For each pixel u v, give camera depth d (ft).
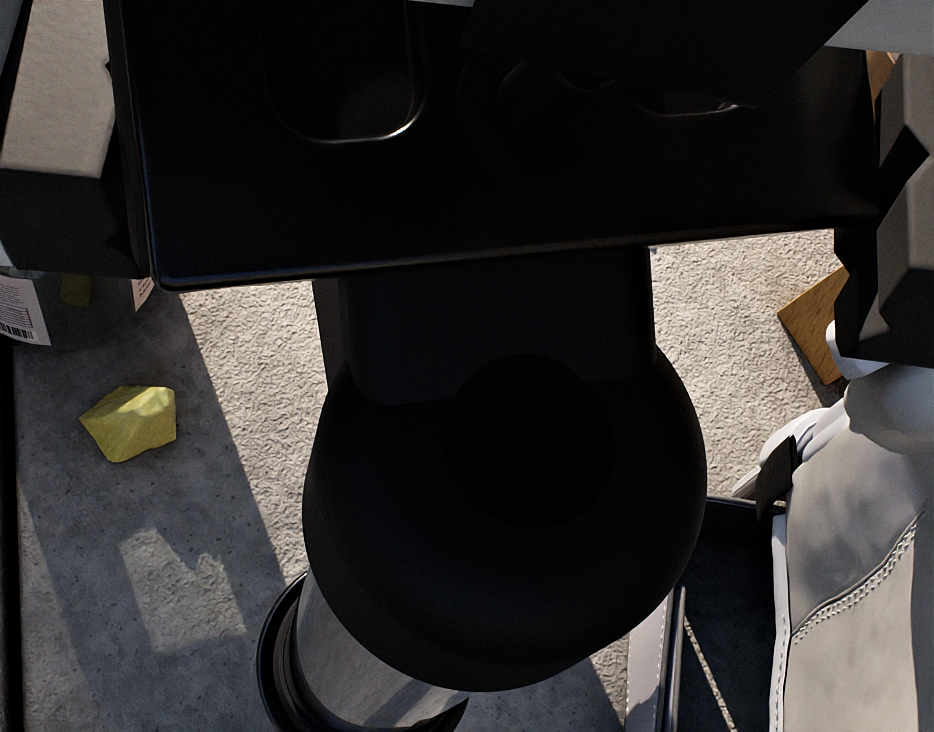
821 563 1.270
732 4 0.169
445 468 0.328
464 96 0.298
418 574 0.322
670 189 0.311
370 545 0.325
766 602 1.599
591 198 0.307
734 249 1.748
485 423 0.435
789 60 0.181
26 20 0.310
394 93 0.312
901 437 0.965
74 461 1.513
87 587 1.471
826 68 0.321
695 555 1.603
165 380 1.561
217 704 1.455
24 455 1.509
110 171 0.301
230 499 1.529
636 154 0.310
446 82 0.301
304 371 1.594
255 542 1.518
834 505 1.227
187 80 0.288
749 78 0.189
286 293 1.622
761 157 0.317
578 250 0.308
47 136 0.298
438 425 0.331
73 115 0.300
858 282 0.332
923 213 0.298
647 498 0.334
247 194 0.290
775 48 0.179
